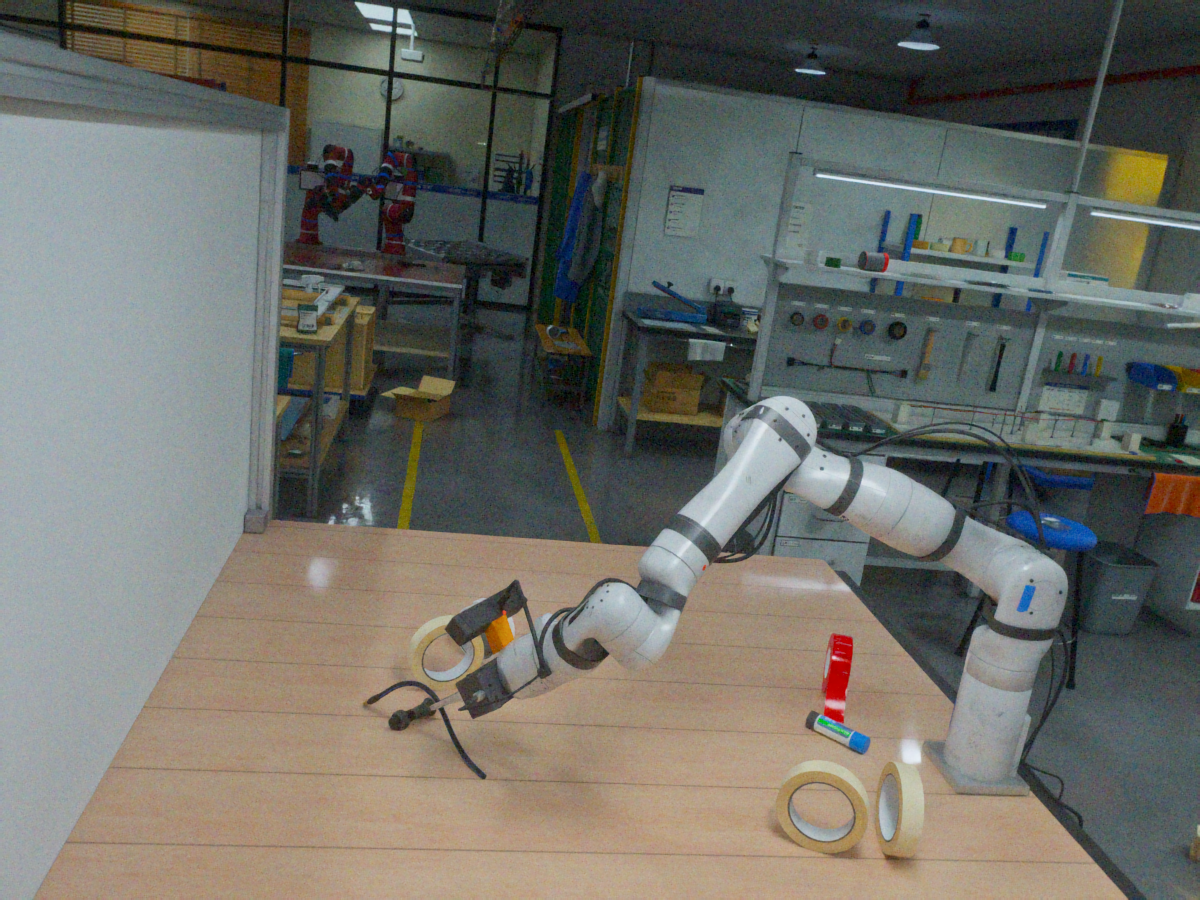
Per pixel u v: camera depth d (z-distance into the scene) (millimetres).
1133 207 4048
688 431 6580
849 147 6197
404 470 5169
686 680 1588
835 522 3841
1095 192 6491
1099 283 4177
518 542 2070
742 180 6166
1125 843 2793
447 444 5731
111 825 1097
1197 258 6293
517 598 1277
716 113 6033
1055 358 4202
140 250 1139
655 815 1241
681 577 1139
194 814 1132
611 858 1152
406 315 9925
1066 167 6418
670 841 1195
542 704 1461
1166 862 2732
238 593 1679
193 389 1441
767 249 6309
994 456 3875
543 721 1416
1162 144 7133
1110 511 4705
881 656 1768
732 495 1178
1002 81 9342
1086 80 7878
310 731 1319
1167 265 6551
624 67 10819
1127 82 7571
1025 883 1206
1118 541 4633
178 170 1264
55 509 949
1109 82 7609
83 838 1072
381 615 1669
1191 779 3179
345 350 5380
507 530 4525
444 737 1346
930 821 1304
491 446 5809
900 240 6408
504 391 7233
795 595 1988
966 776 1393
